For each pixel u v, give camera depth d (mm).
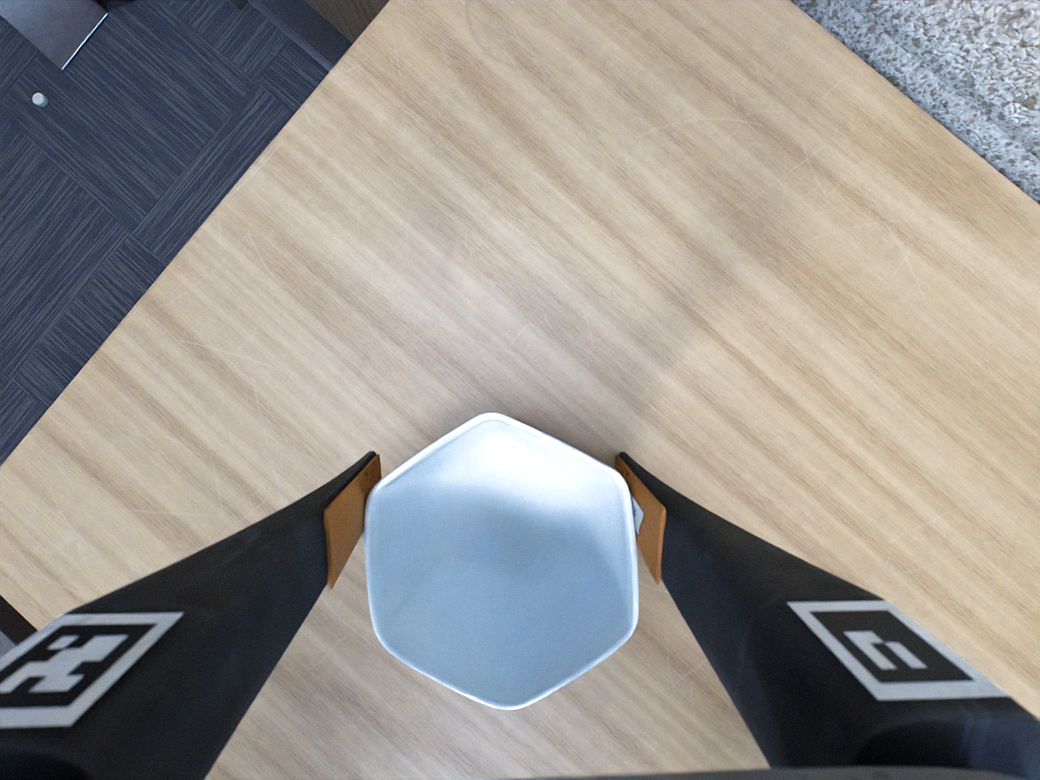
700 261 179
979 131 185
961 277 174
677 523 104
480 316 183
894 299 175
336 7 738
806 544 177
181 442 189
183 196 1104
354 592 186
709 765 179
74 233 1117
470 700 184
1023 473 173
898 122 175
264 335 188
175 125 1104
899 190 175
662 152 180
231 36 1097
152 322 190
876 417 176
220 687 66
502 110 183
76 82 1117
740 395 178
